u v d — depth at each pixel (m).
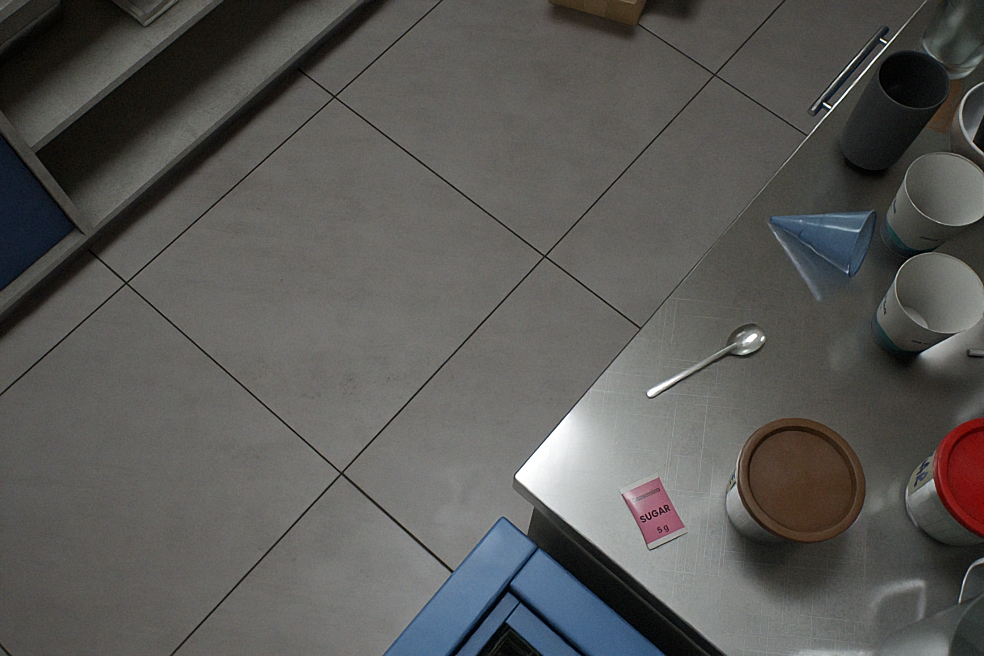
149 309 1.935
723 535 0.876
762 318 0.959
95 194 1.900
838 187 1.019
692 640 0.880
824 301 0.967
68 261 1.957
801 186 1.019
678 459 0.903
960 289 0.900
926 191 0.977
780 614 0.850
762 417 0.920
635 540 0.873
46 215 1.782
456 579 0.898
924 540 0.877
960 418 0.922
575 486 0.892
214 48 2.039
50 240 1.834
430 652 0.873
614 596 0.976
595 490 0.891
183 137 1.953
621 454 0.904
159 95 1.991
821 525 0.791
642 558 0.867
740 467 0.804
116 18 1.740
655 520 0.877
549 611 0.888
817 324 0.958
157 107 1.980
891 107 0.922
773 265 0.982
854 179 1.023
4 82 1.684
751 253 0.988
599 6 2.201
